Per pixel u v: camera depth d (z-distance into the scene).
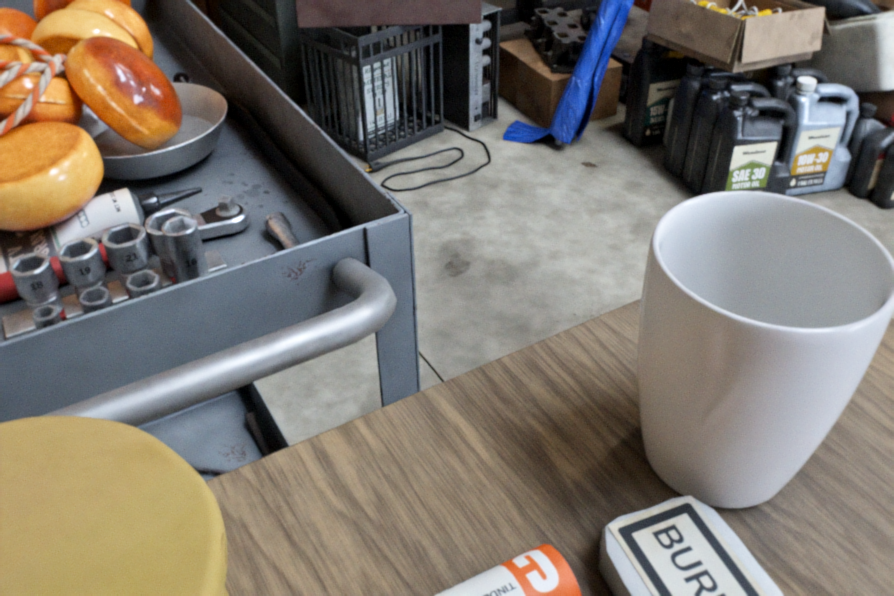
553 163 2.335
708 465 0.285
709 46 2.017
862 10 2.130
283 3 2.439
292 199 0.677
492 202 2.172
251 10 2.665
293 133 0.682
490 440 0.335
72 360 0.458
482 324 1.776
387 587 0.282
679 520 0.282
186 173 0.715
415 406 0.351
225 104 0.729
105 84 0.629
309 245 0.501
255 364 0.422
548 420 0.343
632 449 0.330
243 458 1.332
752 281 0.316
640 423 0.318
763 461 0.275
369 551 0.294
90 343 0.458
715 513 0.285
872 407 0.345
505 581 0.254
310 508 0.309
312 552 0.294
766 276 0.312
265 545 0.296
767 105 1.963
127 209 0.616
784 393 0.250
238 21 2.847
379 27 2.510
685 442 0.284
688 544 0.274
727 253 0.311
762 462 0.276
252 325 0.512
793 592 0.277
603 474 0.320
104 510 0.165
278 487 0.317
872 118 2.213
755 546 0.292
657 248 0.268
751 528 0.298
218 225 0.622
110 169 0.670
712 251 0.309
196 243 0.522
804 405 0.254
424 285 1.890
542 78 2.432
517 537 0.298
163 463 0.175
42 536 0.159
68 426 0.183
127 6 0.801
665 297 0.260
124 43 0.660
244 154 0.738
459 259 1.969
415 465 0.325
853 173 2.190
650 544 0.274
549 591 0.253
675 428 0.284
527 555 0.264
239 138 0.766
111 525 0.162
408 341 0.590
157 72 0.671
